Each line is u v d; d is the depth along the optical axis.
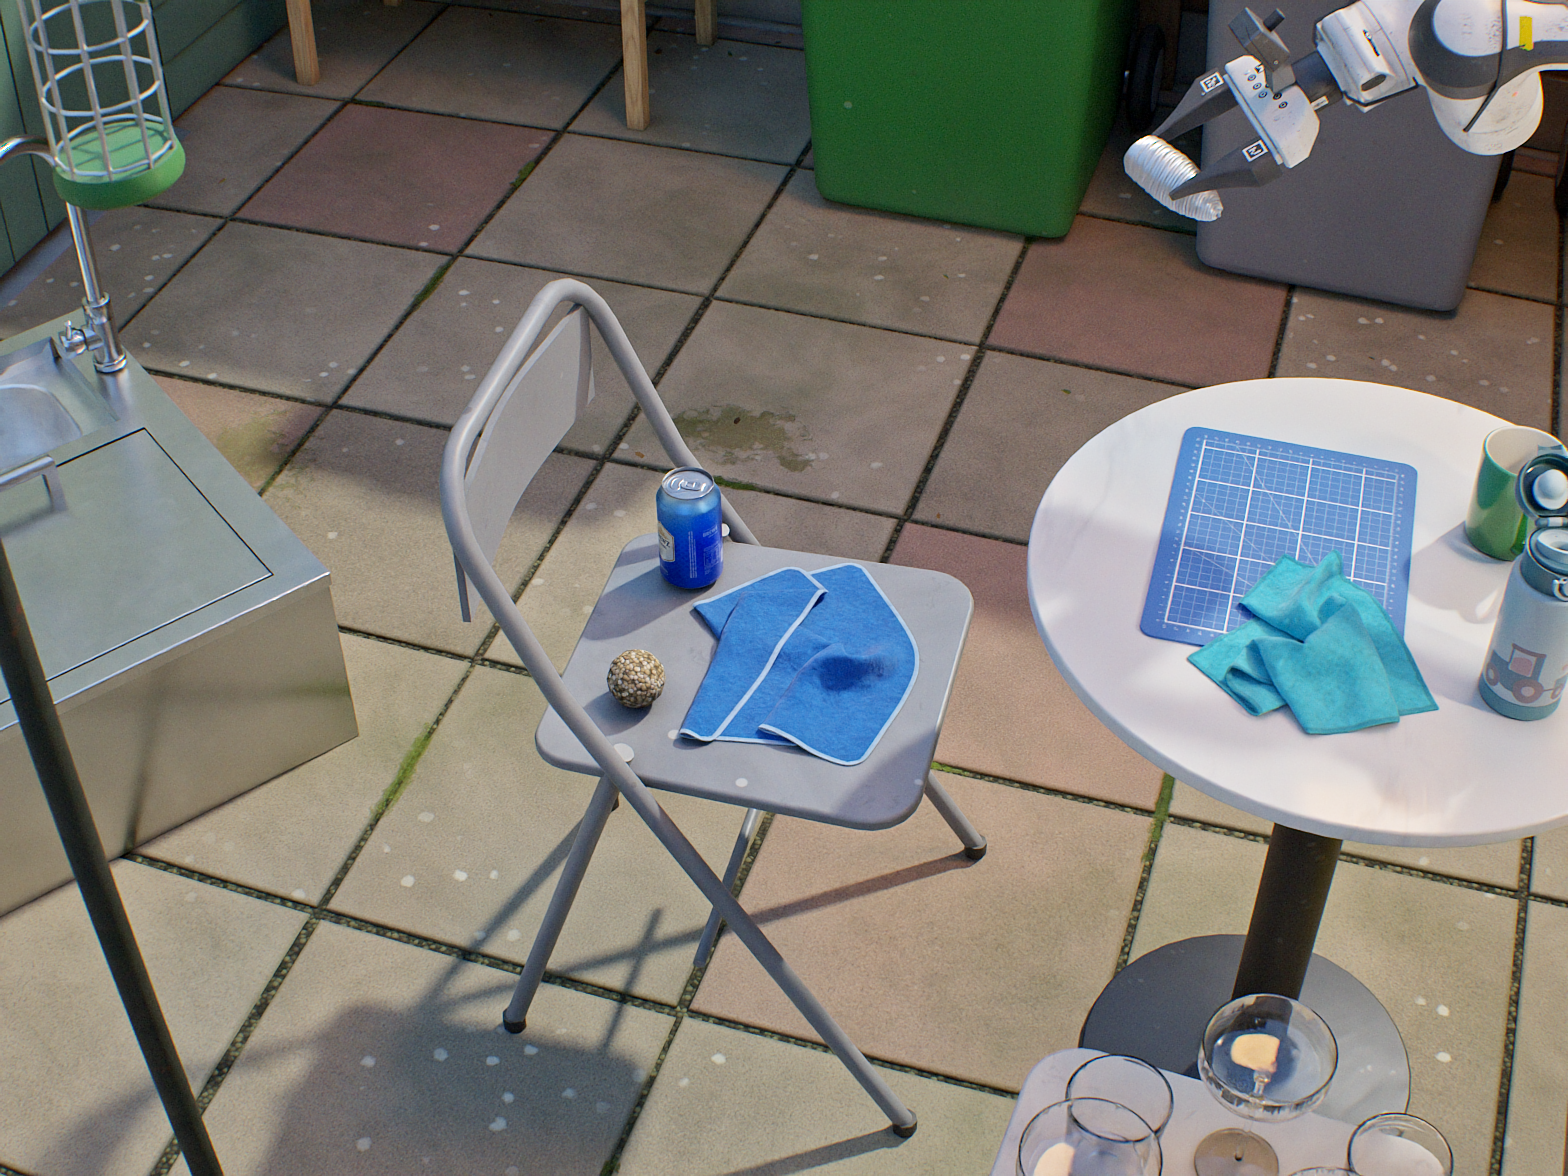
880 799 1.932
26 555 2.478
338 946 2.373
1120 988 2.315
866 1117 2.199
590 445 3.087
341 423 3.133
